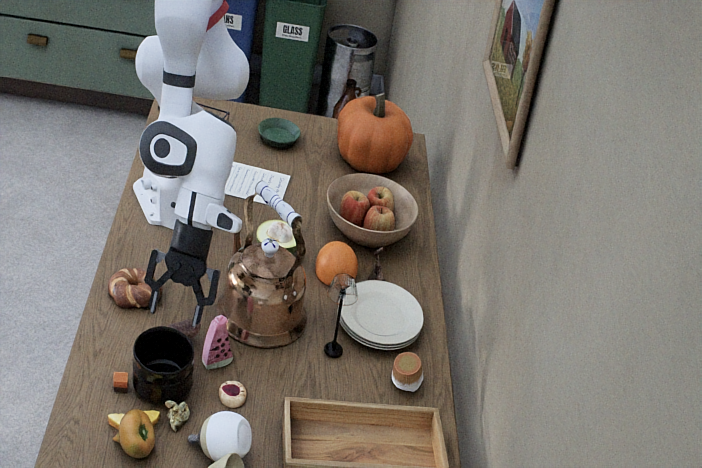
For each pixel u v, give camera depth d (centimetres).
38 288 313.1
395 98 400.6
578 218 142.2
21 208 343.9
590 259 134.8
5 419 267.9
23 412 271.4
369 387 194.2
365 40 429.2
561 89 158.5
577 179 144.8
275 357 195.6
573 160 147.8
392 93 414.2
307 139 264.0
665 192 110.6
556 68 162.9
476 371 197.1
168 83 184.1
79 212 348.9
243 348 195.7
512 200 183.6
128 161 380.5
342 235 232.6
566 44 158.3
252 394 186.3
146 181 223.2
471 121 232.6
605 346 124.7
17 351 289.3
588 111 142.9
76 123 394.7
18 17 378.7
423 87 321.6
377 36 450.9
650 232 113.9
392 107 257.4
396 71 408.5
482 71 226.0
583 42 149.0
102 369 183.1
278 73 412.2
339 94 419.8
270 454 175.5
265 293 192.6
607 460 119.0
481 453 184.5
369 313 209.3
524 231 172.3
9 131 380.7
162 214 220.4
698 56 105.0
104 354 186.3
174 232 178.2
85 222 345.1
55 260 325.7
